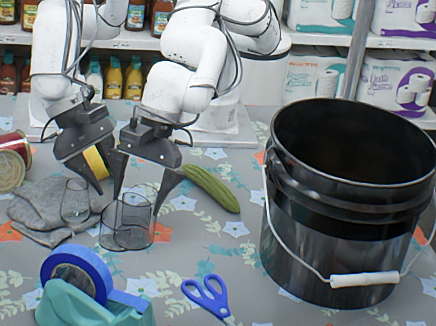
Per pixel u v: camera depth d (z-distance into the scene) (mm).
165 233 1535
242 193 1691
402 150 1521
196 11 1513
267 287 1428
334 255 1348
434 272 1524
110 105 1975
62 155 1463
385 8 3360
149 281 1405
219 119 1869
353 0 3320
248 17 1601
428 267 1536
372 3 1972
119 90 3359
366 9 1984
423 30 3429
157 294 1377
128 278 1405
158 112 1440
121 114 1940
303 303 1400
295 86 3424
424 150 1462
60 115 1484
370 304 1410
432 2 3384
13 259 1415
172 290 1391
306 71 3414
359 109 1558
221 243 1527
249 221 1603
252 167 1790
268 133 1941
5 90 3274
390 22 3377
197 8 1516
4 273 1379
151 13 3268
